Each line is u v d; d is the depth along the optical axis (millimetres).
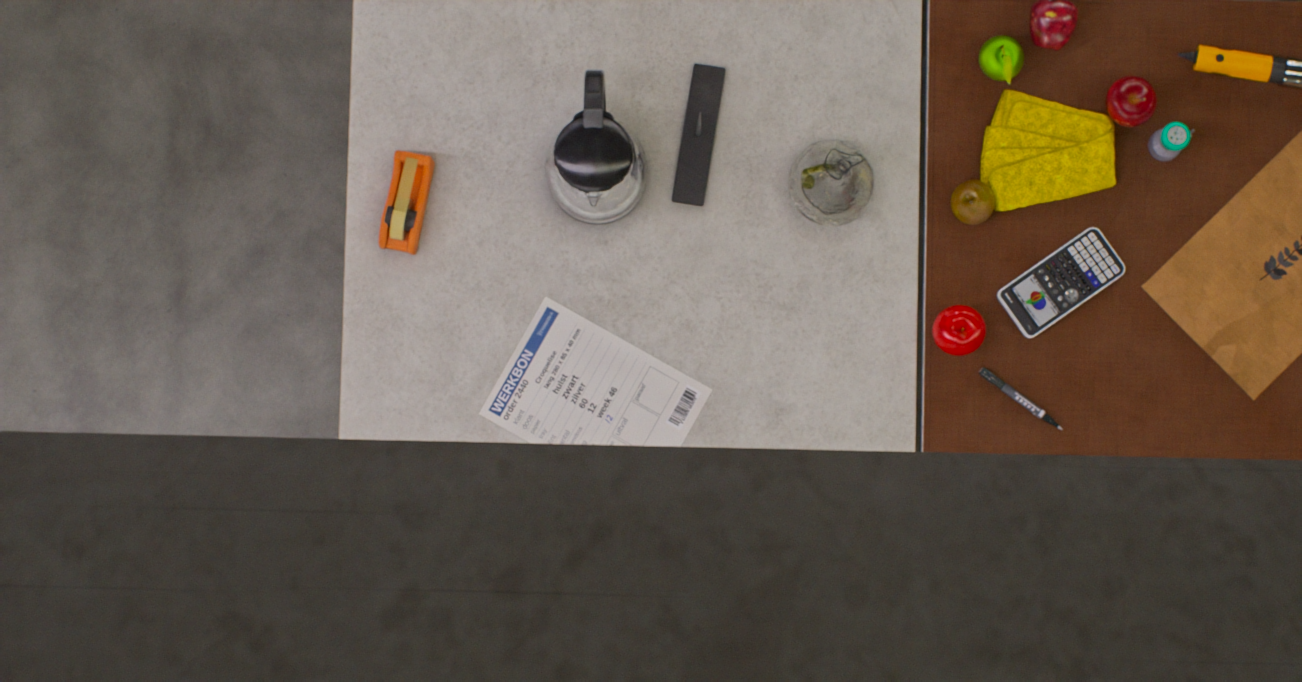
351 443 393
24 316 4419
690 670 363
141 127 4446
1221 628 370
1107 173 3537
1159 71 3587
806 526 382
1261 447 3542
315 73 4453
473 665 363
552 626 369
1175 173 3574
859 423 3548
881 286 3564
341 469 389
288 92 4450
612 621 369
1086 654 366
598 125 3343
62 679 361
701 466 391
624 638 367
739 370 3555
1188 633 369
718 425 3548
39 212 4434
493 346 3559
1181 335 3555
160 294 4422
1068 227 3569
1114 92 3517
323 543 379
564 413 3550
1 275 4425
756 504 385
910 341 3557
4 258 4428
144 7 4464
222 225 4431
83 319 4418
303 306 4419
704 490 387
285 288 4422
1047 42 3536
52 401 4407
